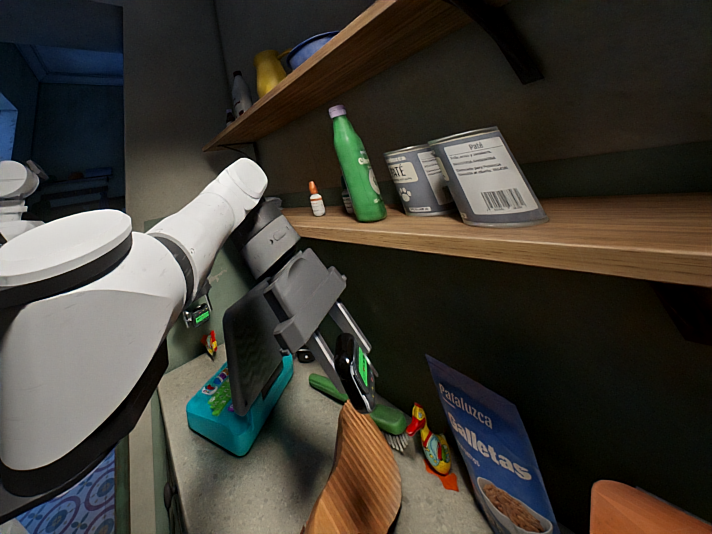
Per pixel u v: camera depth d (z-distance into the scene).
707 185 0.249
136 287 0.148
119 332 0.139
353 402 0.238
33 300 0.124
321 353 0.270
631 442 0.288
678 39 0.262
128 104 1.073
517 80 0.370
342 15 0.660
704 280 0.150
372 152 0.585
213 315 0.917
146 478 0.694
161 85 1.181
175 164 1.068
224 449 0.514
